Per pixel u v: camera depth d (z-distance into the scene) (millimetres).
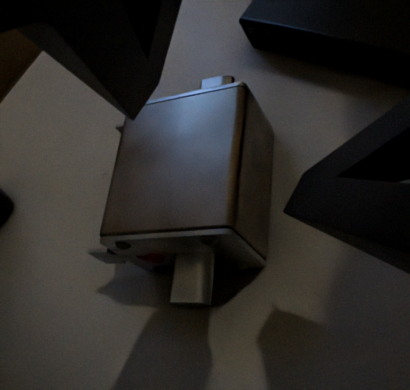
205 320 152
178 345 152
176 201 139
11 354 180
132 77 84
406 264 65
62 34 51
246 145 143
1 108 262
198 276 140
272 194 162
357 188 78
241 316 147
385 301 130
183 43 217
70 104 233
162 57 95
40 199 212
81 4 51
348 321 132
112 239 144
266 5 179
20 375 173
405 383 117
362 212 72
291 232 153
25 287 192
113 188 152
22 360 176
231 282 154
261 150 155
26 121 244
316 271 143
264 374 136
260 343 141
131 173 152
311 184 98
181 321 155
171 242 139
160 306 161
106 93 81
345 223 75
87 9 53
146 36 82
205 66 203
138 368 154
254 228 142
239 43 201
